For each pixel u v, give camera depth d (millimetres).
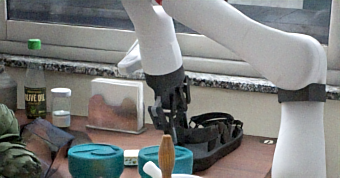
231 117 1572
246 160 1554
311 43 1183
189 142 1449
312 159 1214
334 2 1747
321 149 1231
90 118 1730
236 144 1622
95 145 1388
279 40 1176
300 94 1210
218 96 1797
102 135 1679
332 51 1780
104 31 1869
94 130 1716
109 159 1313
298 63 1167
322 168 1225
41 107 1758
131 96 1692
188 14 1242
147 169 1242
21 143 1253
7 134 1250
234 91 1783
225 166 1507
